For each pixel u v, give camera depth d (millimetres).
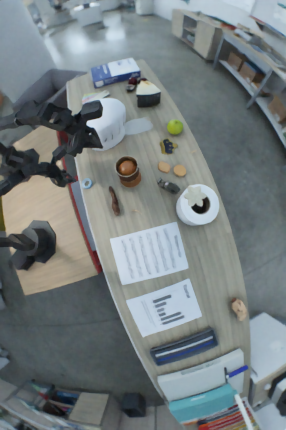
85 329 1470
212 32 1104
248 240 1504
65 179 511
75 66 1936
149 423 819
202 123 1669
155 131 713
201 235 654
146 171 692
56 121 300
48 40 2388
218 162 1608
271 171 1572
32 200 674
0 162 718
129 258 655
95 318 1483
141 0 1526
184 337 604
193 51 1885
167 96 738
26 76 1071
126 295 639
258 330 1094
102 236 670
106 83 755
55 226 655
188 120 1679
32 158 689
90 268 629
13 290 1546
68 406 885
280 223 1501
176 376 533
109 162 705
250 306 1417
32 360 1410
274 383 422
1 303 1404
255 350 859
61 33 2412
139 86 646
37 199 673
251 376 598
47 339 1460
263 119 1659
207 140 1641
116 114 524
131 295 639
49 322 1488
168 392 503
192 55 1863
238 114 1674
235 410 410
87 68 1899
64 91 1017
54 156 475
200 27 1183
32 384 1200
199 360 581
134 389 1333
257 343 929
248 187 1564
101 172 701
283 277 1425
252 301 1423
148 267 648
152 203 676
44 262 631
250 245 1497
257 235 1504
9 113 1897
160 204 674
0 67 684
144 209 675
